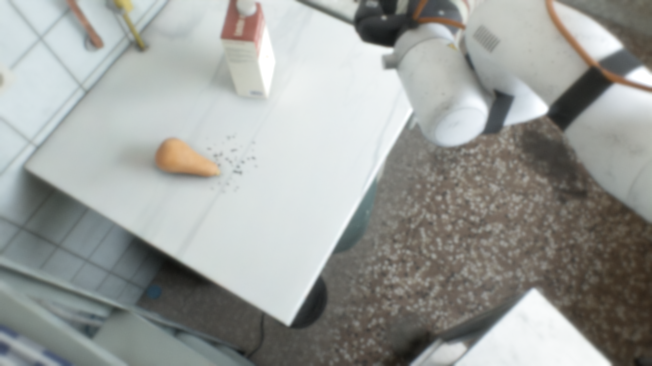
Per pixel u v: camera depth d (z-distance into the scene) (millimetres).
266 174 940
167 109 1000
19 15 806
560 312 1682
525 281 1726
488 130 511
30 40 846
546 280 1726
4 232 1000
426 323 1673
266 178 936
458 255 1765
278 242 886
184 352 681
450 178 1885
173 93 1015
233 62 902
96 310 666
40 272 506
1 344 318
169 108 1001
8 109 871
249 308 1699
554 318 866
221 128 981
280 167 945
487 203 1843
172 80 1028
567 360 838
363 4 624
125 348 684
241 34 841
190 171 911
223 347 1308
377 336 1658
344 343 1650
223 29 846
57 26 883
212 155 957
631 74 375
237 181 935
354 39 1065
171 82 1026
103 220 1297
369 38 602
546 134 1956
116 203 919
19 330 329
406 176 1890
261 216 906
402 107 995
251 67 910
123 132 980
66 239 1193
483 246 1777
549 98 392
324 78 1025
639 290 1709
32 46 855
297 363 1627
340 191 924
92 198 924
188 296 1718
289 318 833
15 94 870
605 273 1734
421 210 1835
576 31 388
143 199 922
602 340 1645
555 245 1776
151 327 695
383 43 601
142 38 1072
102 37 992
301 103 1002
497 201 1846
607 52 378
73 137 976
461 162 1911
